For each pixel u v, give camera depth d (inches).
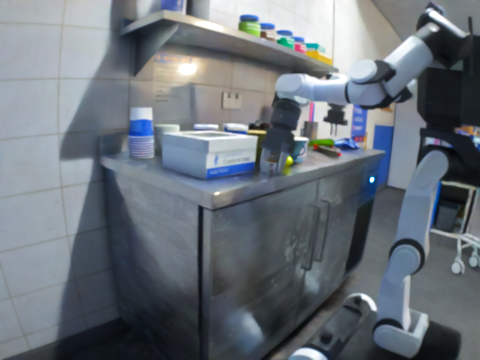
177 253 32.64
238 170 33.95
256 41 45.76
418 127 162.49
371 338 43.99
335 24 89.64
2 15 26.67
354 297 54.12
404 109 166.92
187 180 29.88
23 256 35.90
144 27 36.71
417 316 40.57
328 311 62.24
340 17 93.13
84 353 44.14
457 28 21.89
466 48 22.43
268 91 70.52
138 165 35.74
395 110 172.99
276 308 42.10
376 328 40.10
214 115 59.31
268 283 38.37
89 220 43.75
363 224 70.25
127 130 45.88
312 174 39.28
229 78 60.12
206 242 28.93
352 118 114.01
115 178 40.95
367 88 27.00
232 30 41.40
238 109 64.09
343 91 28.95
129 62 43.17
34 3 29.41
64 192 39.78
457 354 31.17
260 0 61.63
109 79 41.42
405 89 41.69
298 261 43.75
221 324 32.49
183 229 31.09
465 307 57.40
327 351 40.09
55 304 40.67
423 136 33.23
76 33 35.45
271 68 69.62
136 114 38.86
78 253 43.04
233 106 62.25
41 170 36.45
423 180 33.17
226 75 59.31
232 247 30.89
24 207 35.27
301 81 32.17
